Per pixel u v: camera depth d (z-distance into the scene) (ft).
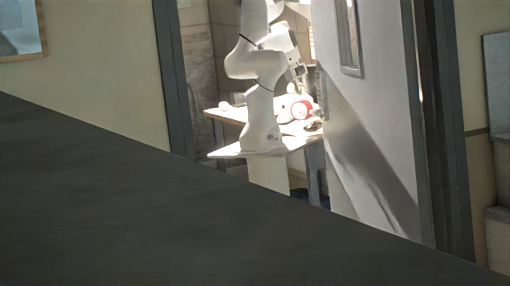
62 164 1.068
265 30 17.793
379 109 16.887
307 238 0.761
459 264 0.679
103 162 1.057
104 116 14.048
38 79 13.723
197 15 26.705
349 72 17.628
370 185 17.589
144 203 0.896
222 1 26.045
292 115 20.378
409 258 0.699
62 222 0.869
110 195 0.933
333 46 18.057
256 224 0.806
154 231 0.817
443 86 15.608
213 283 0.694
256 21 17.750
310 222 0.796
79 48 13.857
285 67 17.688
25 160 1.104
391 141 16.686
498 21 15.850
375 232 0.757
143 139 14.249
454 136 15.746
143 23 14.101
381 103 16.795
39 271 0.756
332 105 18.451
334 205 19.017
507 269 15.816
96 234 0.826
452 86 15.656
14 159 1.114
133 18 14.052
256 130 17.665
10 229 0.866
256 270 0.708
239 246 0.760
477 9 15.716
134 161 1.047
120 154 1.083
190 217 0.843
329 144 18.811
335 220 0.794
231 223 0.815
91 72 13.937
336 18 17.762
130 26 14.048
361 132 17.591
